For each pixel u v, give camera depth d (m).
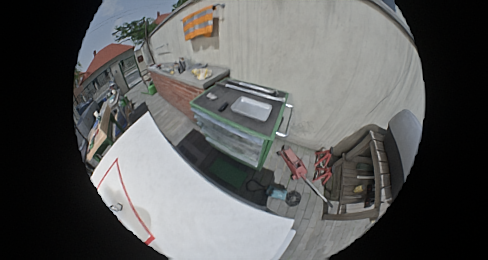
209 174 0.877
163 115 1.560
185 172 0.339
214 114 0.565
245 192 0.743
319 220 0.342
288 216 0.486
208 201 0.251
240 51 0.844
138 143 0.385
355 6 0.198
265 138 0.447
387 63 0.220
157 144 0.425
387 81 0.270
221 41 0.863
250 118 0.542
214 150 1.132
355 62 0.424
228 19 0.698
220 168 0.930
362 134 0.607
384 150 0.221
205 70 0.806
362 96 0.491
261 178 0.868
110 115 0.461
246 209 0.238
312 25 0.469
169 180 0.283
